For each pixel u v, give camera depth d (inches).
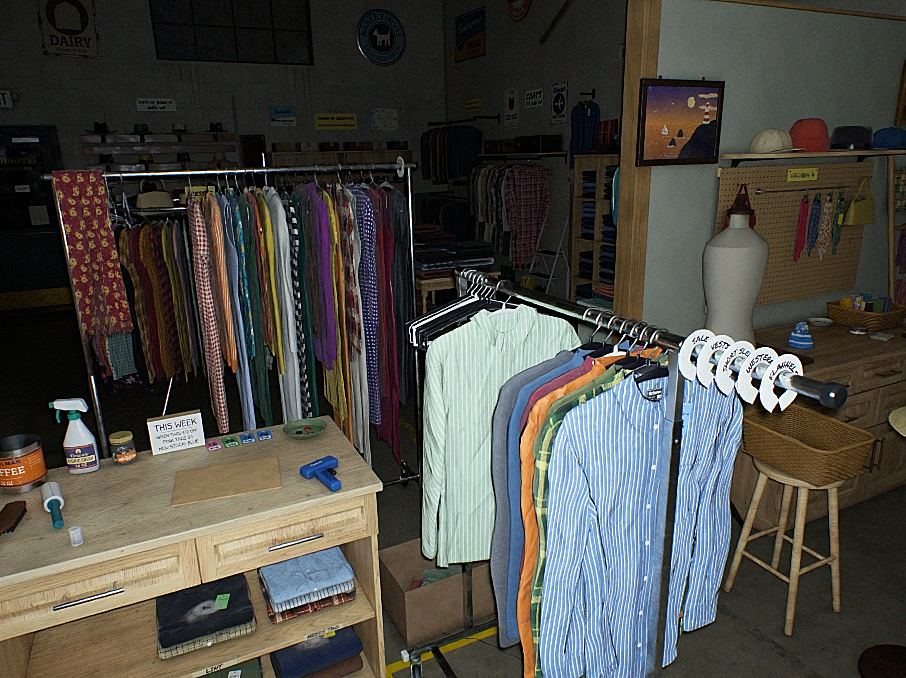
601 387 47.99
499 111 330.25
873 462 120.35
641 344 119.54
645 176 110.20
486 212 308.56
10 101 290.34
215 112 329.70
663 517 49.76
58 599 60.69
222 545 66.88
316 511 70.41
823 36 120.94
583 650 52.73
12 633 59.58
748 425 95.42
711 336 44.89
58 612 60.94
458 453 70.91
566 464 46.69
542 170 289.22
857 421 117.78
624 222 113.43
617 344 52.73
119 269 95.61
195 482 73.29
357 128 363.37
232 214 97.81
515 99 315.17
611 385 48.01
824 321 136.21
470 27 344.06
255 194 98.31
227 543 67.08
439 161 345.29
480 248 215.56
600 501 49.26
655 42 104.45
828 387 35.85
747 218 101.35
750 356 39.66
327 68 348.55
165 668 70.79
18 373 222.05
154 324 159.96
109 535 63.55
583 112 263.66
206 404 189.36
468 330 67.06
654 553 51.35
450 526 72.74
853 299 135.49
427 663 90.63
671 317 121.26
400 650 93.14
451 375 67.47
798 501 91.41
